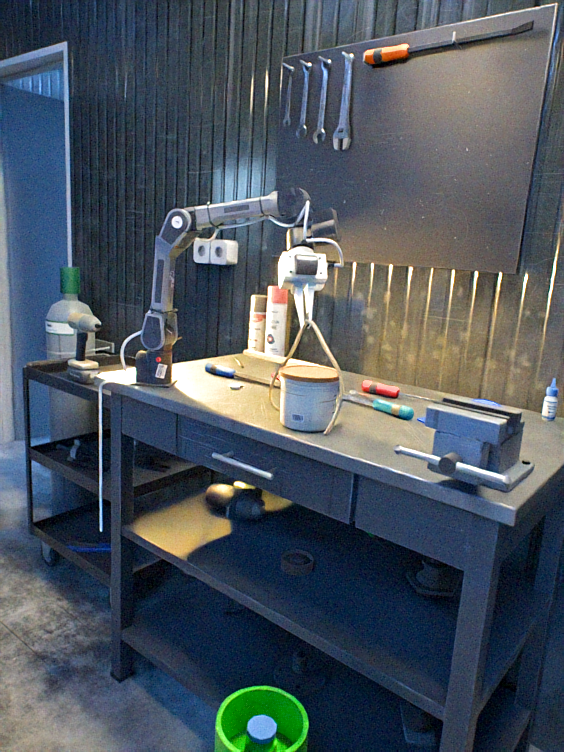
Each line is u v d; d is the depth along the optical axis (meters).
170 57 2.108
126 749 1.489
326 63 1.693
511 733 1.402
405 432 1.204
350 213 1.707
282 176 1.846
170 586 2.195
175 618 1.744
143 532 1.575
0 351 3.430
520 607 1.343
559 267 1.382
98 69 2.376
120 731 1.541
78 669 1.750
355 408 1.364
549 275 1.398
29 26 2.647
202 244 2.057
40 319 3.567
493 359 1.510
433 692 1.065
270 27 1.815
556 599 1.489
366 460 1.027
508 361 1.486
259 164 1.913
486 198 1.456
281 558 1.446
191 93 2.065
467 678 0.987
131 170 2.329
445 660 1.151
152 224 2.292
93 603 2.066
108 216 2.464
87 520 2.379
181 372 1.624
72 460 2.144
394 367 1.695
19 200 3.328
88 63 2.412
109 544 2.170
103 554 2.133
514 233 1.425
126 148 2.331
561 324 1.396
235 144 1.967
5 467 3.199
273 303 1.818
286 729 1.132
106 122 2.389
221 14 1.932
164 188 2.220
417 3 1.515
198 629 1.702
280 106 1.815
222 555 1.484
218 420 1.250
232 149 1.979
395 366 1.693
